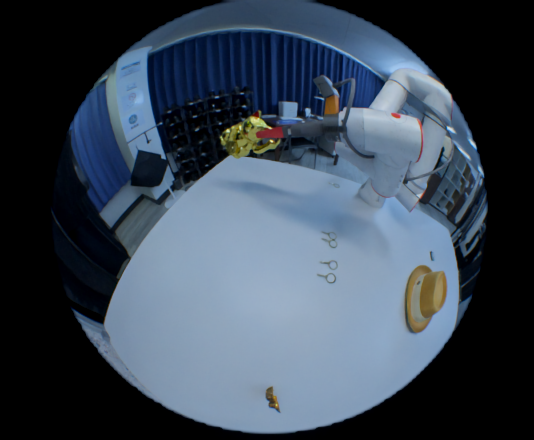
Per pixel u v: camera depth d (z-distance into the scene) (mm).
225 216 469
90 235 428
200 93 1184
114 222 1193
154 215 1426
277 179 609
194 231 427
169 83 851
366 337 189
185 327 224
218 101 1398
